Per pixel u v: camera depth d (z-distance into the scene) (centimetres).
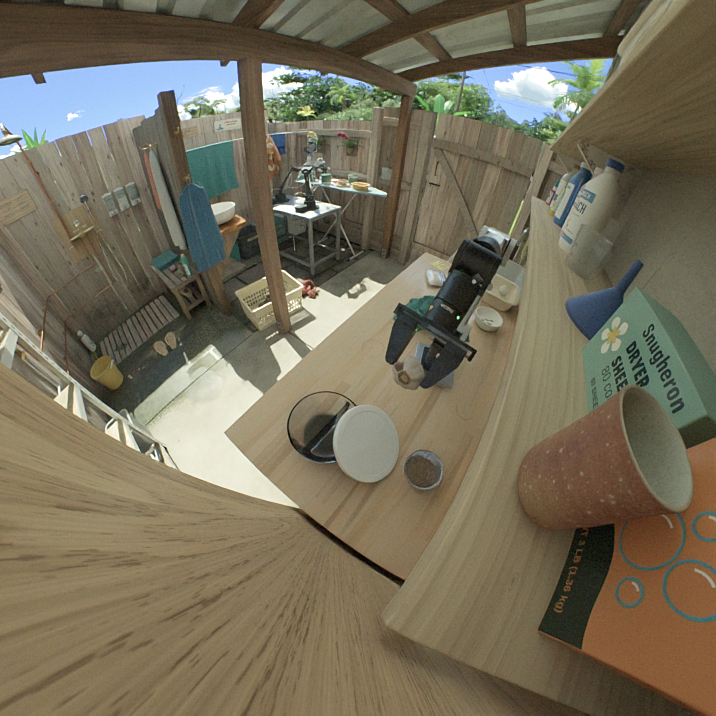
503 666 5.6
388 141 197.0
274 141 222.2
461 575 10.0
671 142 11.6
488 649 6.5
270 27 58.7
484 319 90.4
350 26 68.3
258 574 9.1
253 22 43.0
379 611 14.3
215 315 206.6
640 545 5.3
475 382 71.7
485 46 83.8
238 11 41.1
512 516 12.2
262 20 42.7
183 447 132.9
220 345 188.7
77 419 6.2
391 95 2536.0
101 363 140.1
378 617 12.6
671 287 19.3
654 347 10.6
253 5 36.9
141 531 5.1
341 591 14.8
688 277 15.8
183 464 125.8
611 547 6.9
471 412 64.9
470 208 199.5
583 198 35.5
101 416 122.8
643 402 7.7
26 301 81.6
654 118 10.1
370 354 76.5
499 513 12.4
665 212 21.4
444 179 195.0
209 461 130.2
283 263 274.2
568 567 8.7
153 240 189.4
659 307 12.4
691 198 14.8
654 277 24.1
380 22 65.8
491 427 17.3
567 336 24.2
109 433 86.9
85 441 5.9
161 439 133.4
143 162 128.8
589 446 7.9
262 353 187.8
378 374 71.9
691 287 15.1
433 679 5.6
